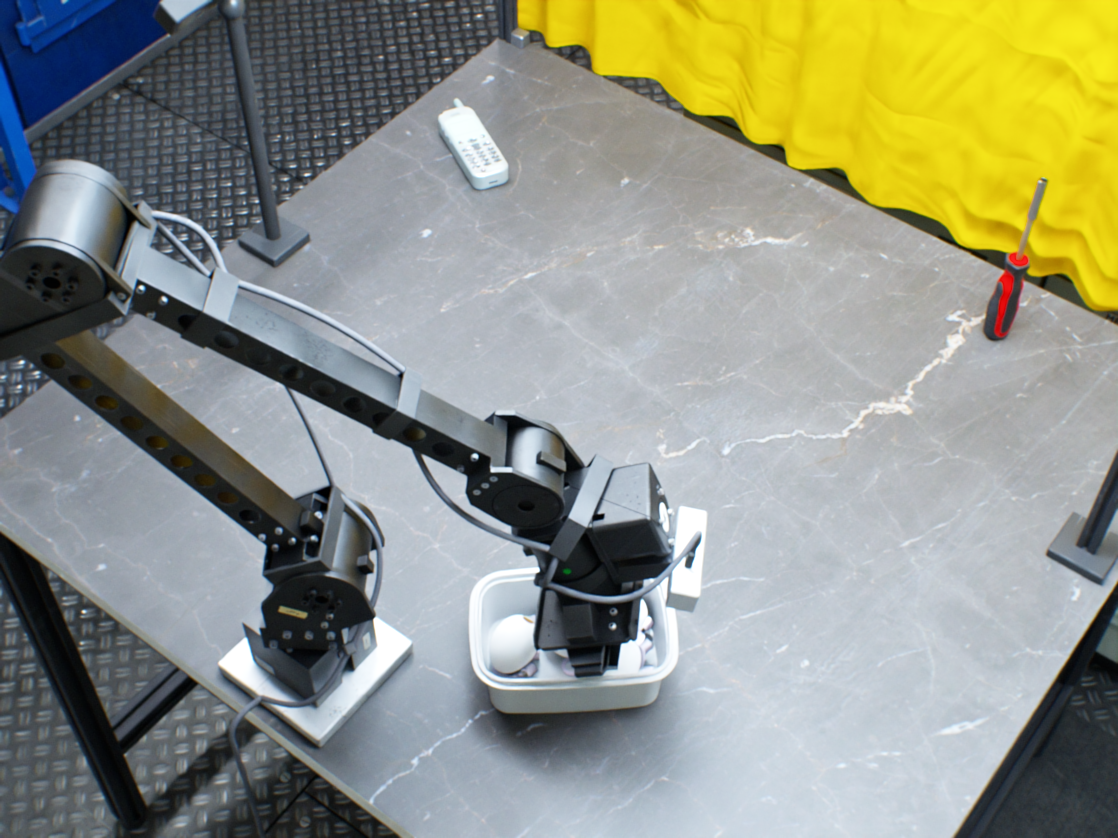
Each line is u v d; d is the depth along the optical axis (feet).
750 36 6.110
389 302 5.787
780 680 4.771
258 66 10.938
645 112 6.509
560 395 5.502
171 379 5.532
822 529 5.139
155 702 6.884
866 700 4.729
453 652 4.823
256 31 11.197
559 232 6.038
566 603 4.304
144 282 3.474
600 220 6.084
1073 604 4.959
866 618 4.918
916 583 5.005
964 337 5.701
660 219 6.091
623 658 4.632
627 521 4.048
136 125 10.513
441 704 4.706
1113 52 5.120
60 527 5.113
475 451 3.904
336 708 4.634
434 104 6.529
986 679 4.780
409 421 3.812
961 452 5.354
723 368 5.592
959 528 5.147
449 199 6.153
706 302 5.803
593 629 4.278
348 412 3.800
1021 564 5.057
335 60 10.990
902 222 6.093
